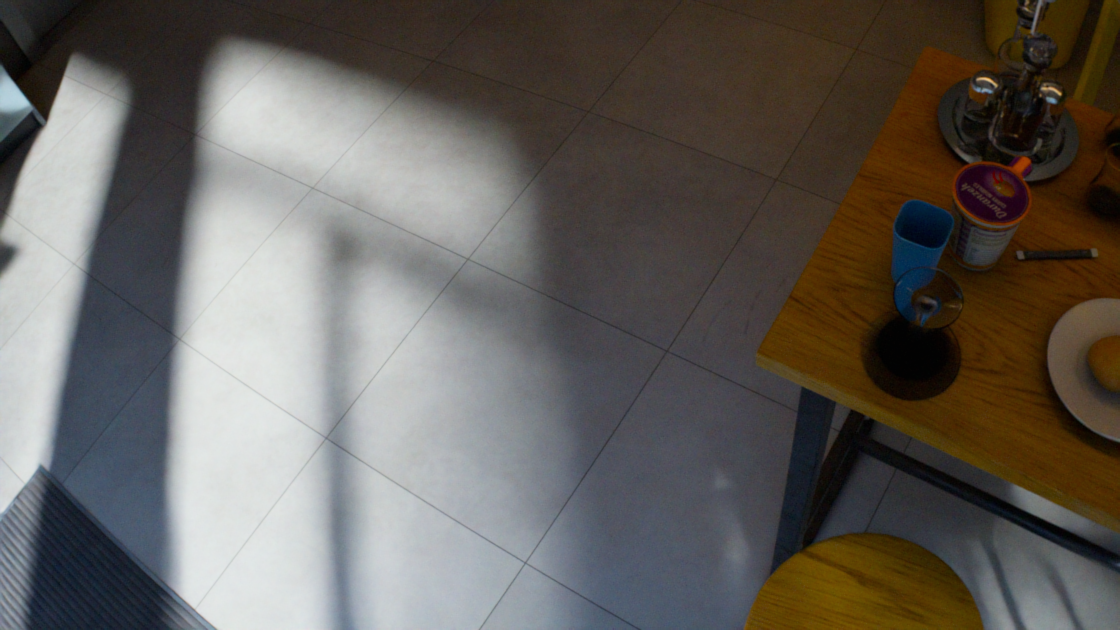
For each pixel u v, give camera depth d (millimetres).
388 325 2323
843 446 1657
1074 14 2229
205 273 2544
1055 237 1029
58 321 2557
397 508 2035
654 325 2185
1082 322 946
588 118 2607
